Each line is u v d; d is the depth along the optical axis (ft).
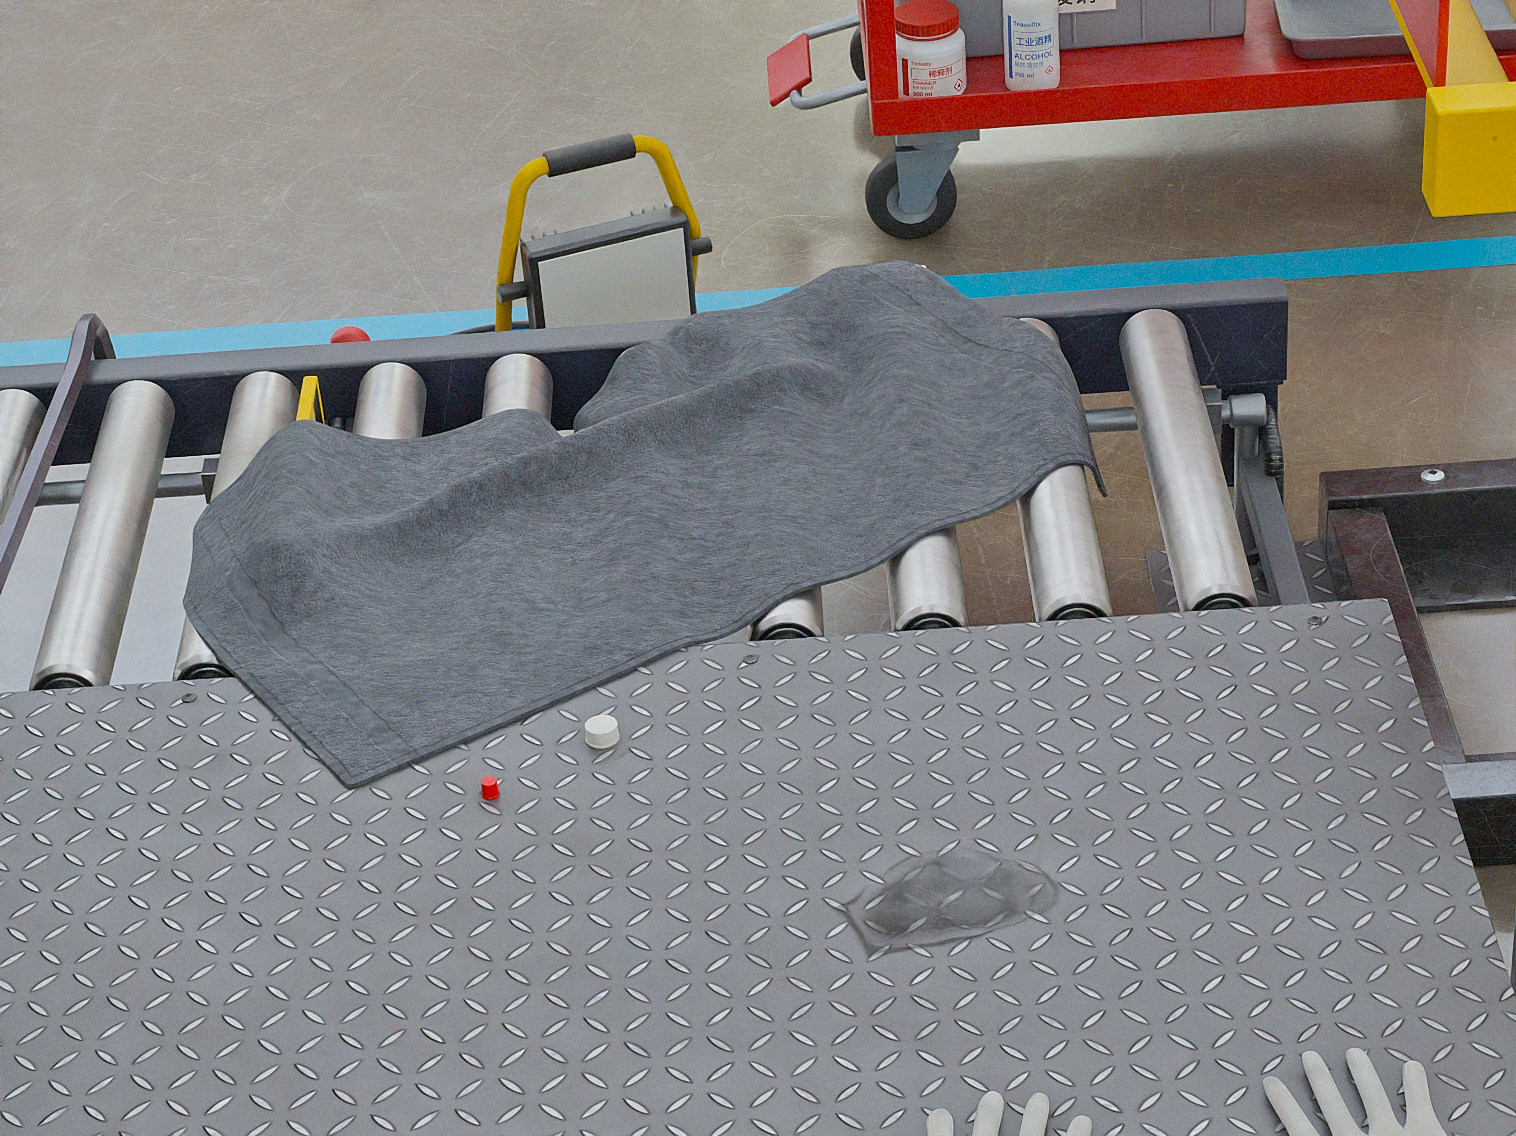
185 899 7.692
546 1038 7.204
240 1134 7.016
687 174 12.575
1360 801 7.701
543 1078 7.098
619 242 10.880
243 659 8.497
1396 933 7.304
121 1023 7.341
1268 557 9.469
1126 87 11.547
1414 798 7.697
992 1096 6.912
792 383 9.431
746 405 9.337
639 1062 7.120
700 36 13.610
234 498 9.076
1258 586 10.002
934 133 11.681
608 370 9.824
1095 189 12.249
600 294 10.945
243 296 12.002
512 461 9.007
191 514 10.781
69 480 11.010
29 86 13.645
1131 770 7.858
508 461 9.006
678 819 7.818
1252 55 11.812
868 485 9.010
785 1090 7.016
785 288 11.775
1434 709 9.121
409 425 9.478
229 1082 7.155
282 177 12.787
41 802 8.043
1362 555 9.773
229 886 7.721
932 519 8.793
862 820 7.768
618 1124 6.963
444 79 13.430
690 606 8.579
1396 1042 7.012
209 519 9.075
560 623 8.558
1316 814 7.672
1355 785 7.752
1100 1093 6.943
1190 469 8.935
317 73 13.561
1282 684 8.104
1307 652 8.208
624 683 8.294
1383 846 7.558
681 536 8.851
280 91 13.440
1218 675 8.152
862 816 7.780
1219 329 9.794
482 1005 7.309
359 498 9.044
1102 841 7.642
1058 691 8.142
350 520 8.910
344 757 8.092
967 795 7.820
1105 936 7.362
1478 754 9.221
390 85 13.417
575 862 7.709
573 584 8.714
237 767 8.109
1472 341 11.149
